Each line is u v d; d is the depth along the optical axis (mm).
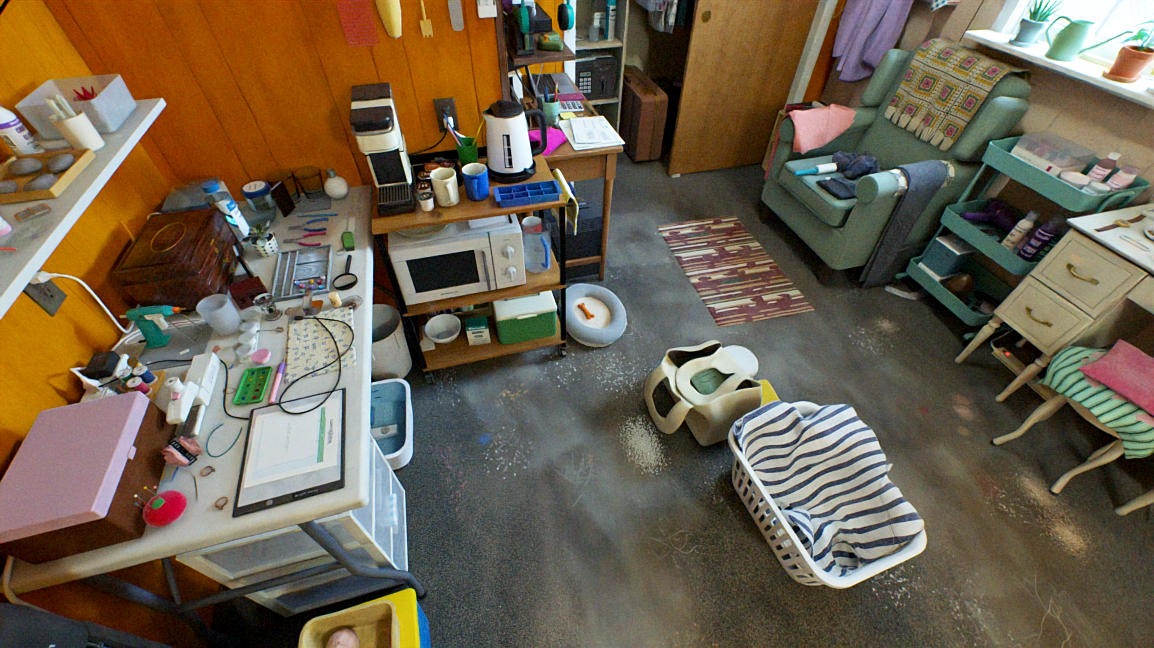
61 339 1032
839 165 2381
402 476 1713
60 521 755
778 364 2094
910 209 2102
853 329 2247
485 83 1585
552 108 2002
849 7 2529
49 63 1146
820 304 2364
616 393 1977
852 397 1975
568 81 2385
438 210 1485
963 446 1821
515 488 1687
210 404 1049
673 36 3433
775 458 1637
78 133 974
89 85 1267
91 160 975
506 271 1676
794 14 2655
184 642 1214
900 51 2290
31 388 942
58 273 1057
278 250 1432
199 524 868
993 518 1630
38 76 1106
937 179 2027
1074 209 1668
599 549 1547
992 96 1976
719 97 2892
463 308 2052
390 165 1457
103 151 1006
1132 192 1638
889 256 2277
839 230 2266
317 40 1375
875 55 2529
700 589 1468
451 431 1844
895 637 1384
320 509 894
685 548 1552
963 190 2149
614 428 1861
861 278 2392
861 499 1474
